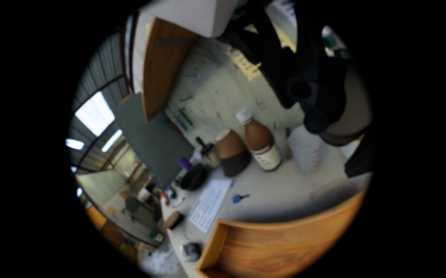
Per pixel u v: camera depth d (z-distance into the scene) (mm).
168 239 766
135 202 1145
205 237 137
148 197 2176
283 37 92
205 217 203
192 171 480
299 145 198
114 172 1446
